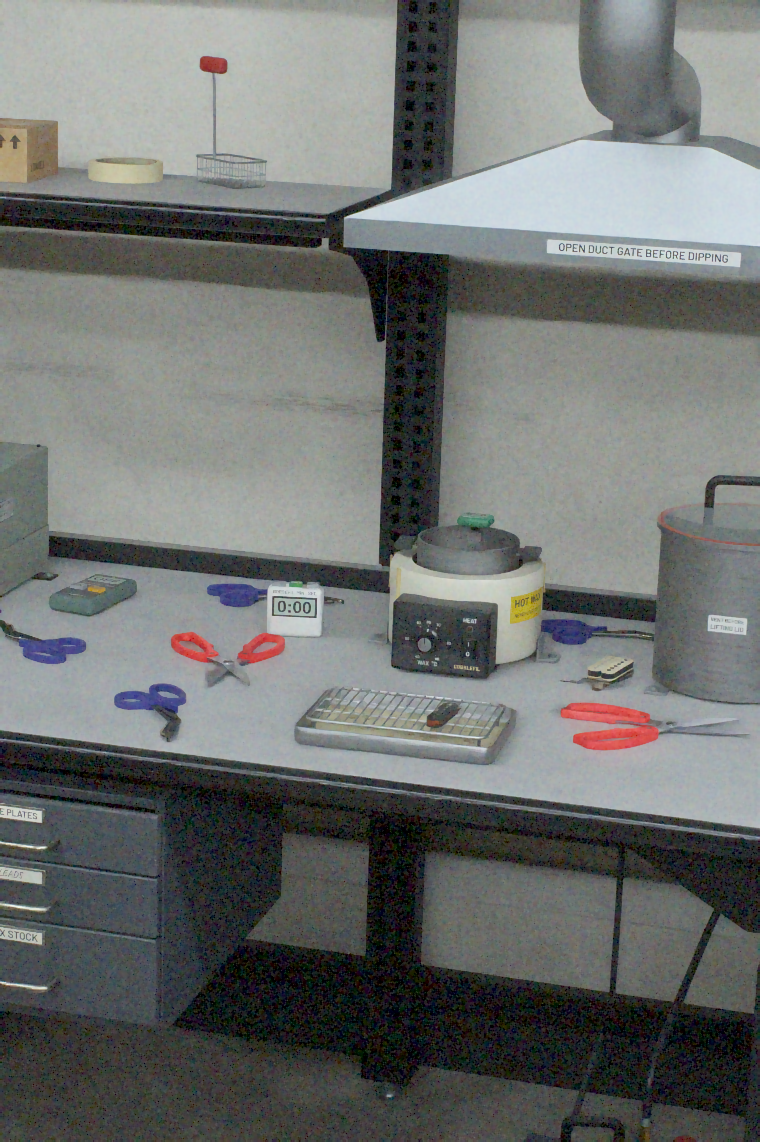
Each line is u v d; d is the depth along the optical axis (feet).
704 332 11.143
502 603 10.136
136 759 9.113
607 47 8.741
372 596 11.229
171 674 10.029
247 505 11.951
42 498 11.321
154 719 9.484
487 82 11.139
